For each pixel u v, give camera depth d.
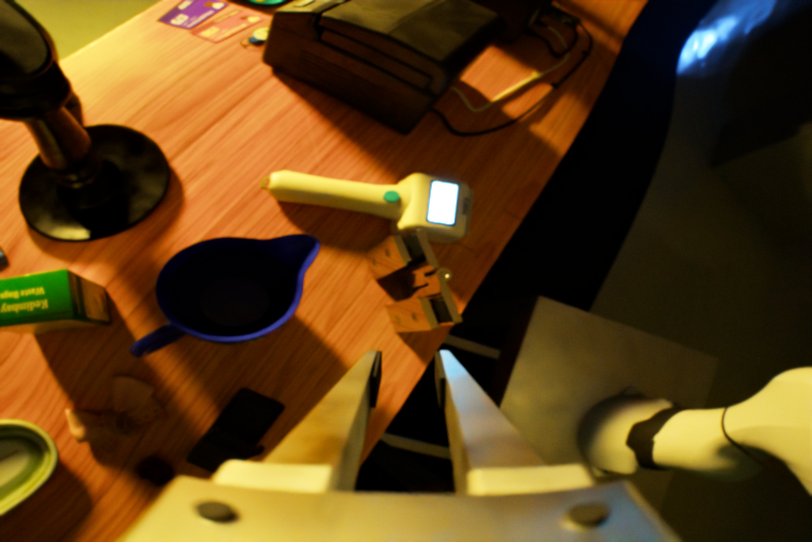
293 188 0.440
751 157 1.837
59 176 0.350
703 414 0.488
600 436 0.610
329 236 0.472
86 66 0.437
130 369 0.390
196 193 0.444
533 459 0.090
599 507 0.053
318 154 0.491
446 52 0.394
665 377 0.713
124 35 0.459
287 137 0.486
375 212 0.465
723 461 0.427
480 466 0.088
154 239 0.423
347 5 0.386
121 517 0.346
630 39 2.284
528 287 1.614
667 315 1.771
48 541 0.334
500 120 0.574
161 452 0.377
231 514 0.053
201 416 0.397
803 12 2.789
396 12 0.392
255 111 0.483
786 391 0.374
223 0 0.510
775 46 2.704
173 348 0.405
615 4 0.767
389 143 0.519
